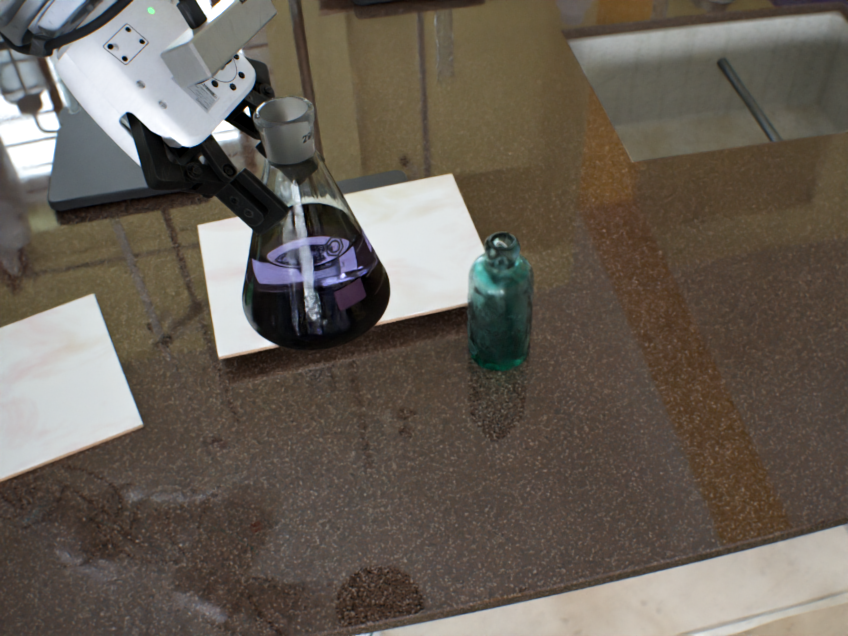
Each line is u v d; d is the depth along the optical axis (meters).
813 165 1.211
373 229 1.112
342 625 0.846
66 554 0.892
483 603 0.859
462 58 1.364
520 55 1.366
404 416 0.986
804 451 0.945
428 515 0.914
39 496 0.932
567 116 1.277
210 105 0.596
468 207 1.172
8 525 0.912
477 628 1.136
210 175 0.593
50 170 1.241
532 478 0.937
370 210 1.132
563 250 1.124
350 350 1.040
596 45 1.443
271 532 0.906
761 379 1.002
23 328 1.058
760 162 1.215
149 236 1.156
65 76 0.571
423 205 1.135
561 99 1.300
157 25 0.587
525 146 1.240
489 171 1.212
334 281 0.649
